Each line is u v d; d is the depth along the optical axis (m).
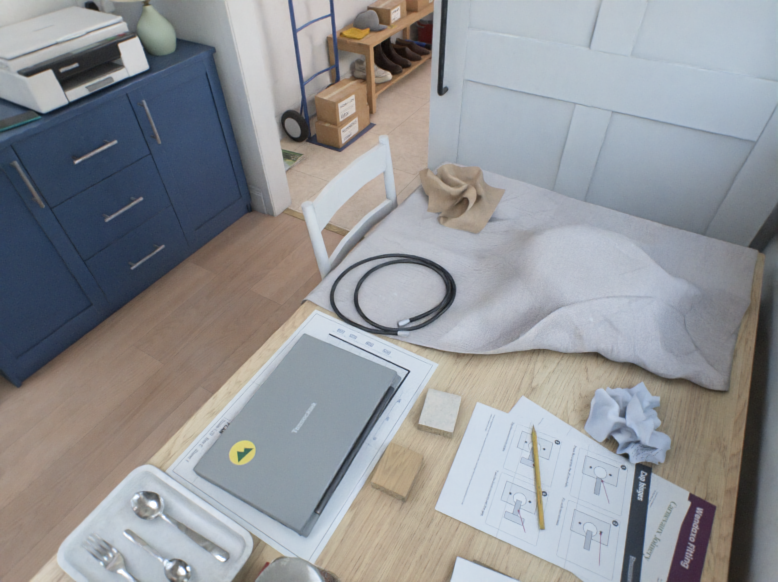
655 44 1.177
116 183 1.852
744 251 1.158
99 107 1.696
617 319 0.905
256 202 2.537
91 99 1.666
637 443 0.827
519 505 0.759
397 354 0.970
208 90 2.064
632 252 1.011
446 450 0.828
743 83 1.126
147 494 0.773
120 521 0.755
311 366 0.925
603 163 1.423
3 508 1.521
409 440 0.842
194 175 2.162
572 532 0.730
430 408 0.860
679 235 1.205
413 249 1.181
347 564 0.708
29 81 1.505
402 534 0.735
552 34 1.280
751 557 0.758
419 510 0.759
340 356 0.941
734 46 1.101
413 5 3.409
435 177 1.260
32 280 1.722
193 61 1.931
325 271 1.191
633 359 0.902
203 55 1.960
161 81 1.859
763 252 1.385
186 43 2.029
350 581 0.693
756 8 1.043
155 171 1.977
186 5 1.961
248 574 0.702
